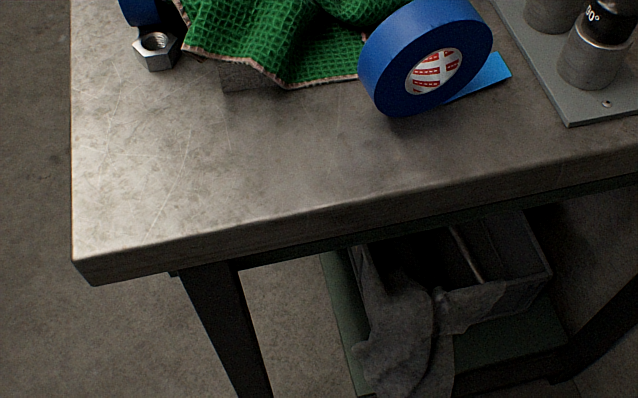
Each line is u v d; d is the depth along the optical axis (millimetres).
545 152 408
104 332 1259
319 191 393
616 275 973
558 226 1130
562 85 434
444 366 1065
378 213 406
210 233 378
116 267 385
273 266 1340
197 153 412
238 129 423
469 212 551
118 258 376
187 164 407
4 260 1356
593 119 418
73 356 1231
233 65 422
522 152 409
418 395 1053
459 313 975
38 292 1312
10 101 1626
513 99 436
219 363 1220
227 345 574
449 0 364
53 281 1326
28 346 1244
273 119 428
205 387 1193
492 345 1090
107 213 386
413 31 354
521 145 412
